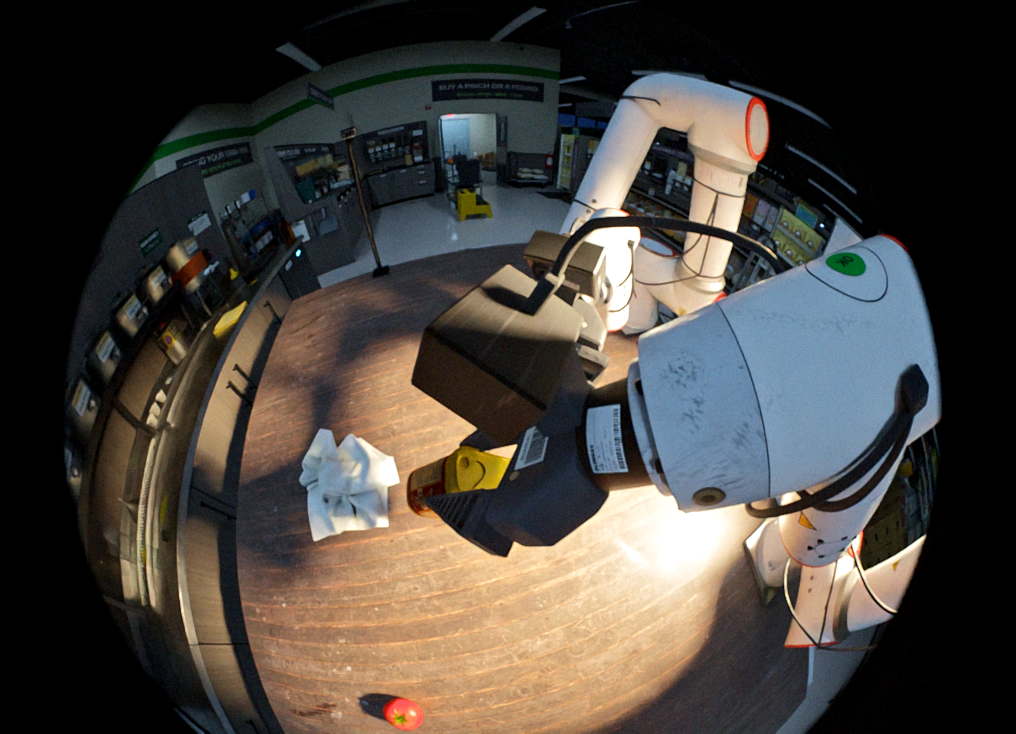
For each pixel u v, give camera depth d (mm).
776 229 1066
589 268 184
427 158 4024
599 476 108
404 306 690
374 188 3938
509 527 118
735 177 167
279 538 357
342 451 455
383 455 450
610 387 109
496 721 220
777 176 1733
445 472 219
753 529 355
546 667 274
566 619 315
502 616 320
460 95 2766
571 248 78
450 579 349
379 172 3651
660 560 352
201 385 531
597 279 196
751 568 314
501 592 340
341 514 380
